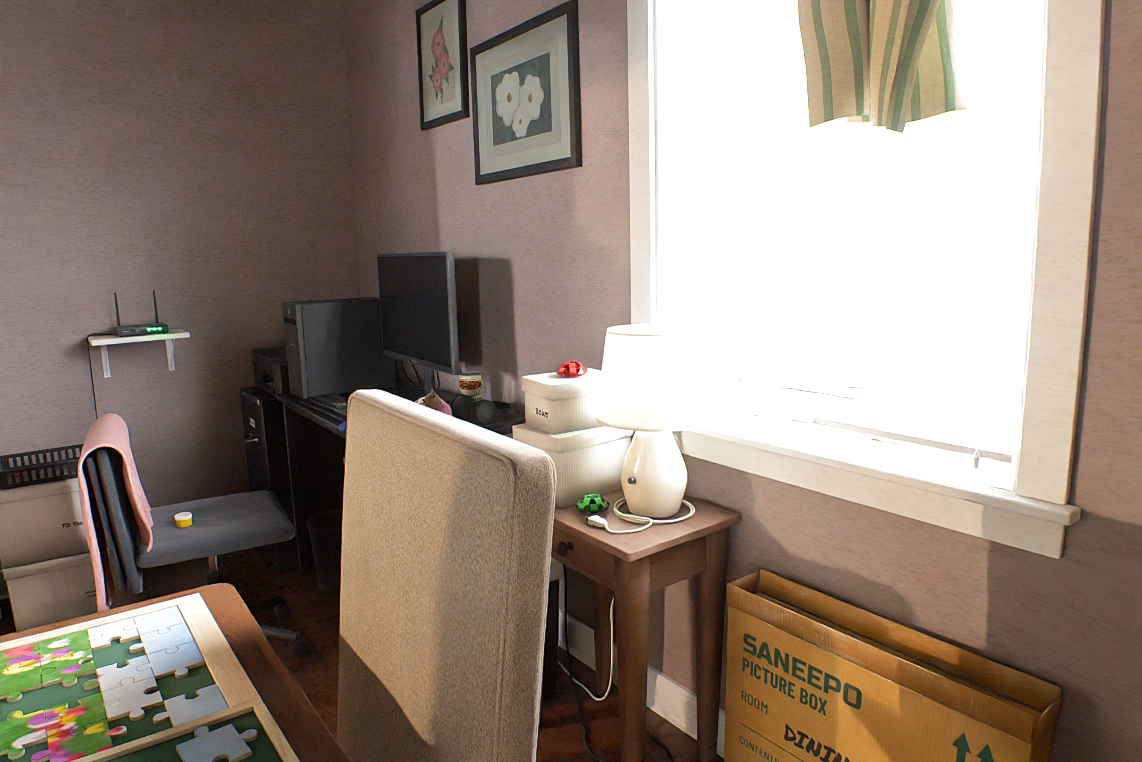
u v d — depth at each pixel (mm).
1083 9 1020
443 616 763
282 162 3171
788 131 1554
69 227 2724
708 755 1760
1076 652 1151
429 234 2810
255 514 2300
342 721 1036
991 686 1223
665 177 1789
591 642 2232
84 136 2714
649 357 1535
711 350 1758
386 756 902
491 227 2442
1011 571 1225
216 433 3146
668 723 1959
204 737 738
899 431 1387
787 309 1567
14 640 924
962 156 1217
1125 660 1092
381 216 3155
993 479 1272
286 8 3093
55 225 2695
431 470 790
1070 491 1136
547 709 2034
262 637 963
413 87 2777
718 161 1659
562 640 2363
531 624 700
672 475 1623
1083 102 1039
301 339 2635
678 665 1952
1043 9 1078
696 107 1681
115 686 827
